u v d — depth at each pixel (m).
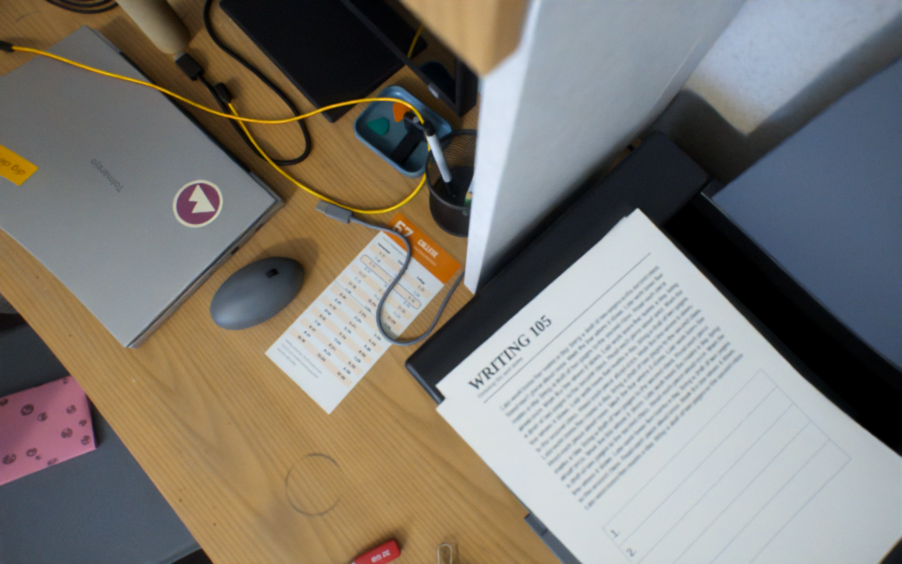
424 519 0.528
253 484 0.535
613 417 0.397
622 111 0.369
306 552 0.521
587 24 0.184
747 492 0.386
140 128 0.595
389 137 0.618
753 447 0.393
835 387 0.495
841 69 0.404
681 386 0.403
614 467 0.389
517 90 0.187
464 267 0.587
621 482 0.387
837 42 0.394
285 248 0.590
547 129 0.255
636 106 0.397
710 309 0.416
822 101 0.432
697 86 0.524
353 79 0.625
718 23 0.381
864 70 0.394
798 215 0.386
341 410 0.552
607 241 0.427
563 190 0.456
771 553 0.377
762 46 0.438
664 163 0.454
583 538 0.378
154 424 0.547
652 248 0.426
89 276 0.556
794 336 0.488
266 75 0.639
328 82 0.624
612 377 0.404
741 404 0.400
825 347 0.463
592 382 0.403
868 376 0.448
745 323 0.414
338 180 0.609
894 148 0.307
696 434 0.395
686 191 0.448
